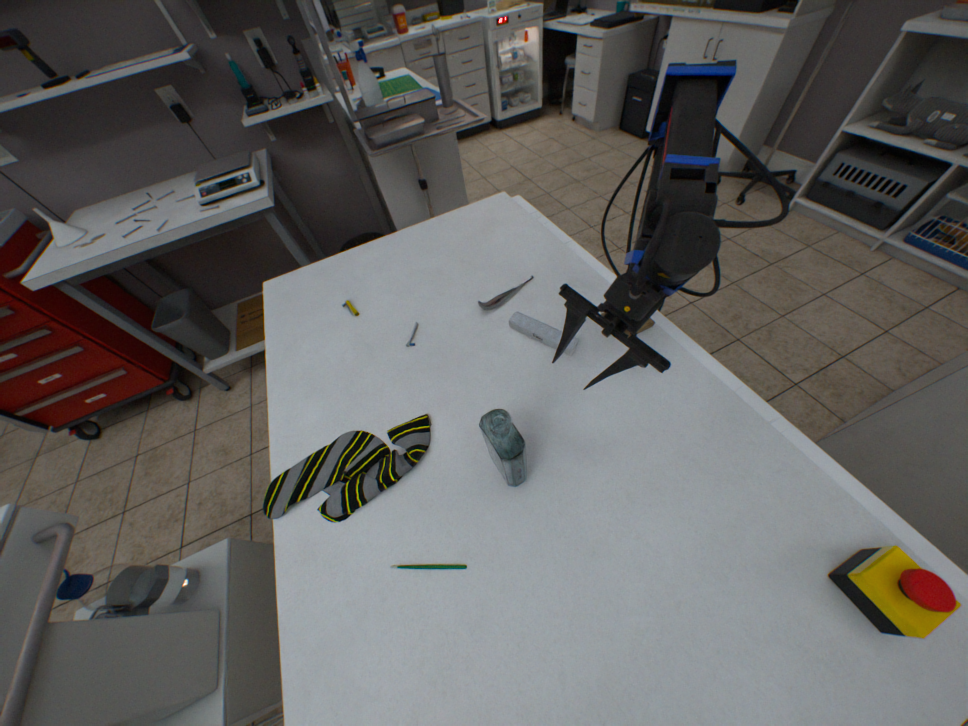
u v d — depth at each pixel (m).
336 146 1.668
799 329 1.584
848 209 1.865
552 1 3.311
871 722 0.332
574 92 3.163
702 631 0.393
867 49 1.750
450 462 0.560
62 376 1.443
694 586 0.419
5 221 1.234
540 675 0.389
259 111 1.285
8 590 0.454
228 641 0.736
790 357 1.502
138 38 1.166
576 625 0.412
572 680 0.383
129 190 1.449
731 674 0.368
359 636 0.434
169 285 1.735
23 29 1.048
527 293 0.781
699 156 0.373
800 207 2.080
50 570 0.469
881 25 1.671
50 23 1.063
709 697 0.360
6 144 1.203
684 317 1.719
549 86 3.774
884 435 1.012
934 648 0.357
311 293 0.892
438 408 0.626
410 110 1.238
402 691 0.396
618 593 0.426
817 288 1.718
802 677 0.359
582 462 0.531
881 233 1.773
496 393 0.629
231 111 1.411
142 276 1.708
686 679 0.371
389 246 0.978
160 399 1.859
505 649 0.407
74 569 1.350
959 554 0.954
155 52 1.206
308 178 1.717
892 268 1.732
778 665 0.367
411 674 0.405
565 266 0.821
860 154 1.770
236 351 1.722
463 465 0.554
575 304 0.409
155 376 1.646
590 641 0.401
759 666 0.369
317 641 0.436
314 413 0.657
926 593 0.329
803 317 1.622
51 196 1.354
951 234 1.620
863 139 1.886
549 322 0.718
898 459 1.003
